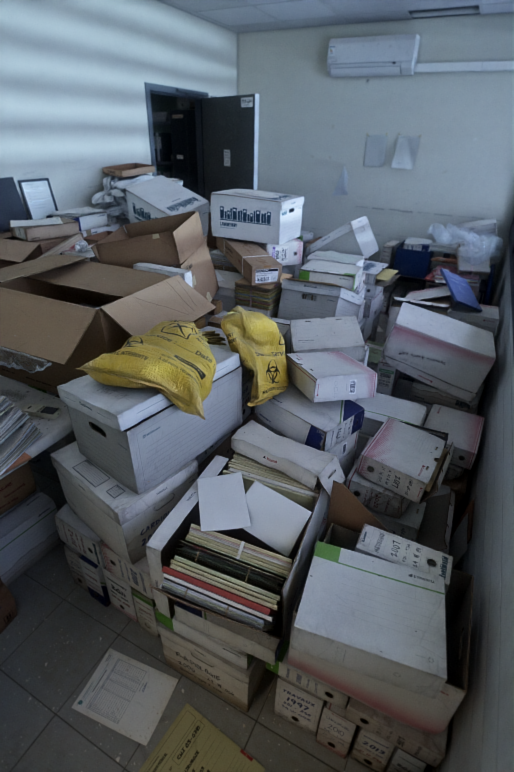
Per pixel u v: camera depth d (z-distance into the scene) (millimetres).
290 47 4389
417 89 4052
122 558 1457
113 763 1283
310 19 3964
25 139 2834
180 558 1191
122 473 1343
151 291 1801
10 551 1748
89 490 1371
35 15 2680
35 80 2790
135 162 3753
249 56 4609
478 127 3965
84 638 1608
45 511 1854
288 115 4695
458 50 3783
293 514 1263
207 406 1458
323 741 1312
